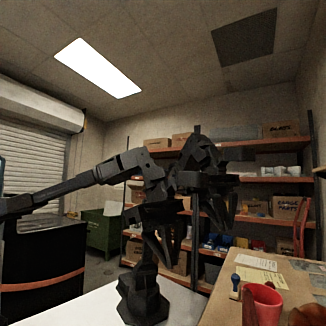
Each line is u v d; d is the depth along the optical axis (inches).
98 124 151.90
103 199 147.28
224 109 102.95
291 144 72.69
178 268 84.64
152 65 81.76
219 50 70.03
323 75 50.66
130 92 107.75
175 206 14.23
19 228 46.74
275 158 85.70
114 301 25.89
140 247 95.49
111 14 55.92
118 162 13.56
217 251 73.55
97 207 148.74
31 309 42.80
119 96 113.16
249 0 48.61
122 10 54.42
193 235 78.93
